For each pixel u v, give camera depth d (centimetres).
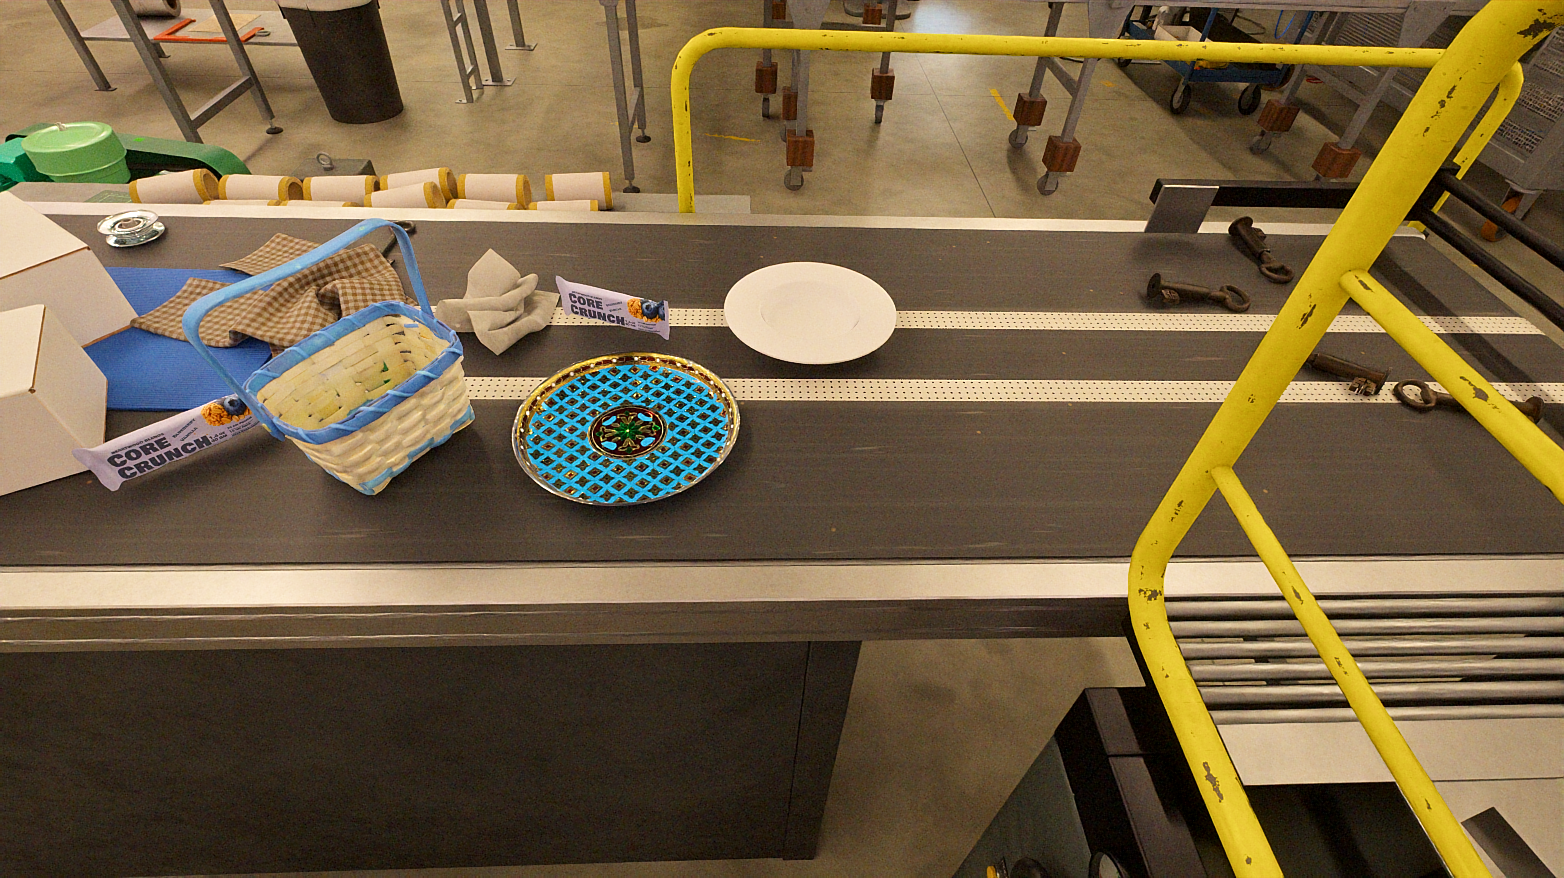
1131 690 69.6
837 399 89.9
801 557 72.9
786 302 102.1
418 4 507.0
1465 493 82.7
